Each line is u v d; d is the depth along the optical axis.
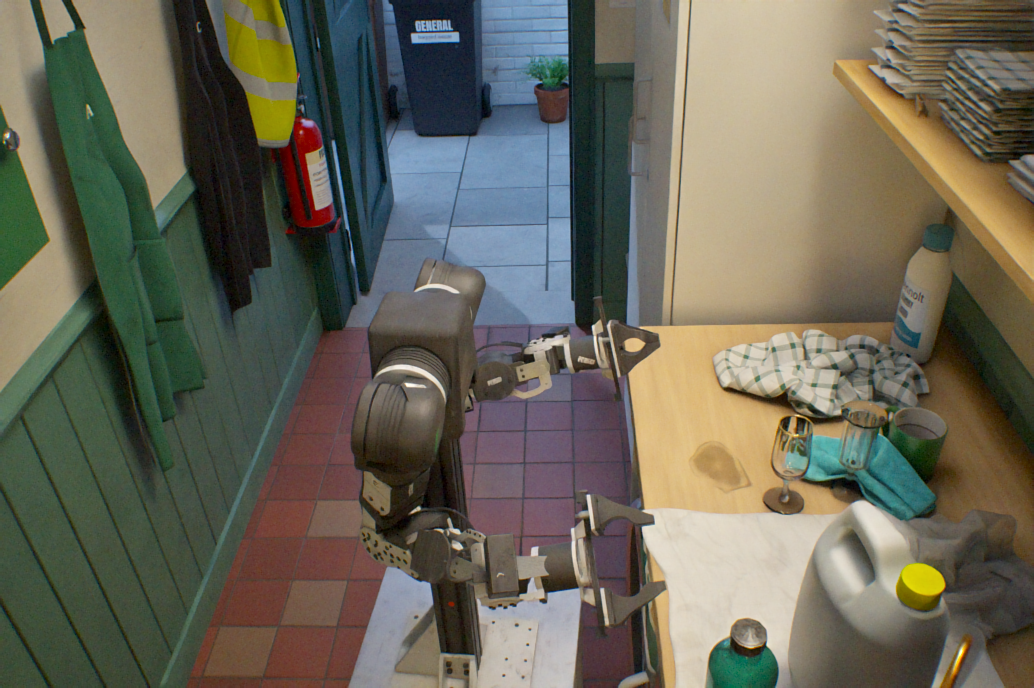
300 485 2.702
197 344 2.272
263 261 2.586
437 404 1.045
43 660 1.554
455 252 3.919
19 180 1.272
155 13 2.045
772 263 1.682
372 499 1.143
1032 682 1.038
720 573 1.203
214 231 2.249
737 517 1.288
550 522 2.531
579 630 1.777
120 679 1.829
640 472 1.379
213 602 2.300
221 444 2.422
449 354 1.124
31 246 1.301
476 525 2.534
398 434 1.025
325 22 3.031
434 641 1.510
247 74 2.389
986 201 0.957
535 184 4.497
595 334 1.418
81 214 1.600
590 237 3.157
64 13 1.656
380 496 1.123
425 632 1.499
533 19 5.219
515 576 0.976
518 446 2.814
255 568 2.428
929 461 1.294
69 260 1.673
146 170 1.998
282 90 2.520
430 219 4.209
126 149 1.745
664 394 1.540
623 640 2.185
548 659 1.598
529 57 5.349
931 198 1.595
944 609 0.836
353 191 3.393
